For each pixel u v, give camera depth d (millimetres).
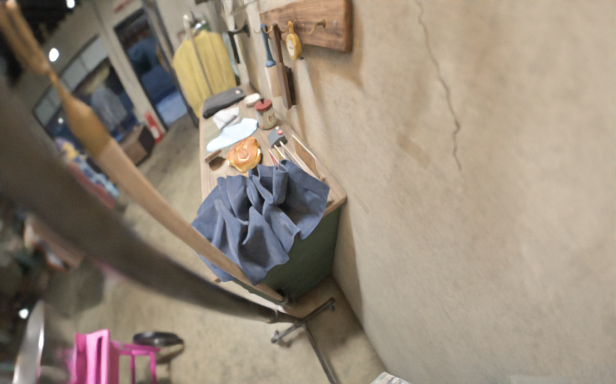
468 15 71
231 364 818
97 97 1576
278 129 624
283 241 403
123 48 1681
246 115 815
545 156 50
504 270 104
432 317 255
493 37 61
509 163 85
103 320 921
